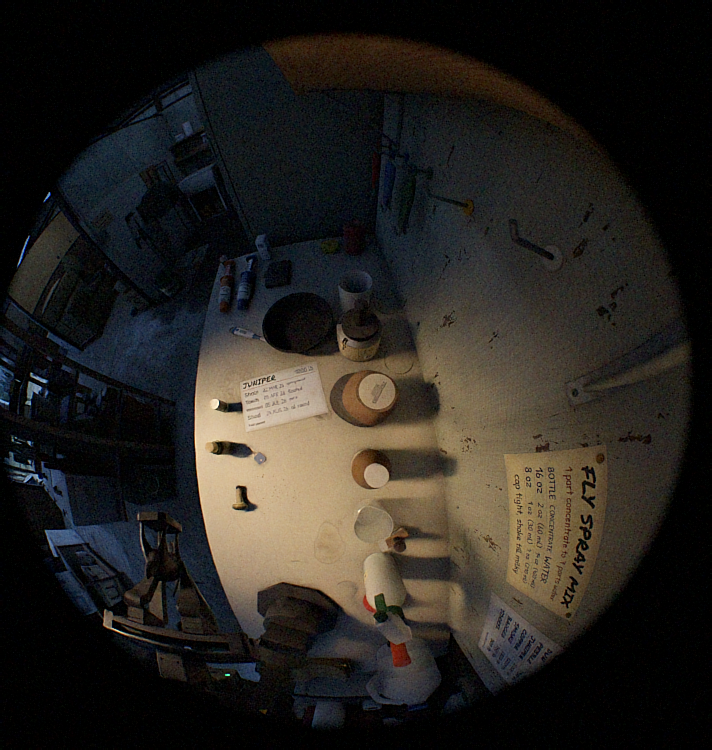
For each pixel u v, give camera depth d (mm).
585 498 76
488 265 189
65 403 444
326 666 192
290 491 408
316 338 509
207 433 449
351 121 257
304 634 212
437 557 344
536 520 133
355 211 576
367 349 428
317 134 292
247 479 416
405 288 487
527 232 114
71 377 467
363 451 337
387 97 155
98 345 1713
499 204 130
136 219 1076
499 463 218
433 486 400
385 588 229
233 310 556
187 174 1628
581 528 68
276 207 513
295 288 568
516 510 171
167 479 1145
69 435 389
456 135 114
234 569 339
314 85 77
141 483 875
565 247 80
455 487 346
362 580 336
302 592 315
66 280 916
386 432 441
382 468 257
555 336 122
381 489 405
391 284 562
